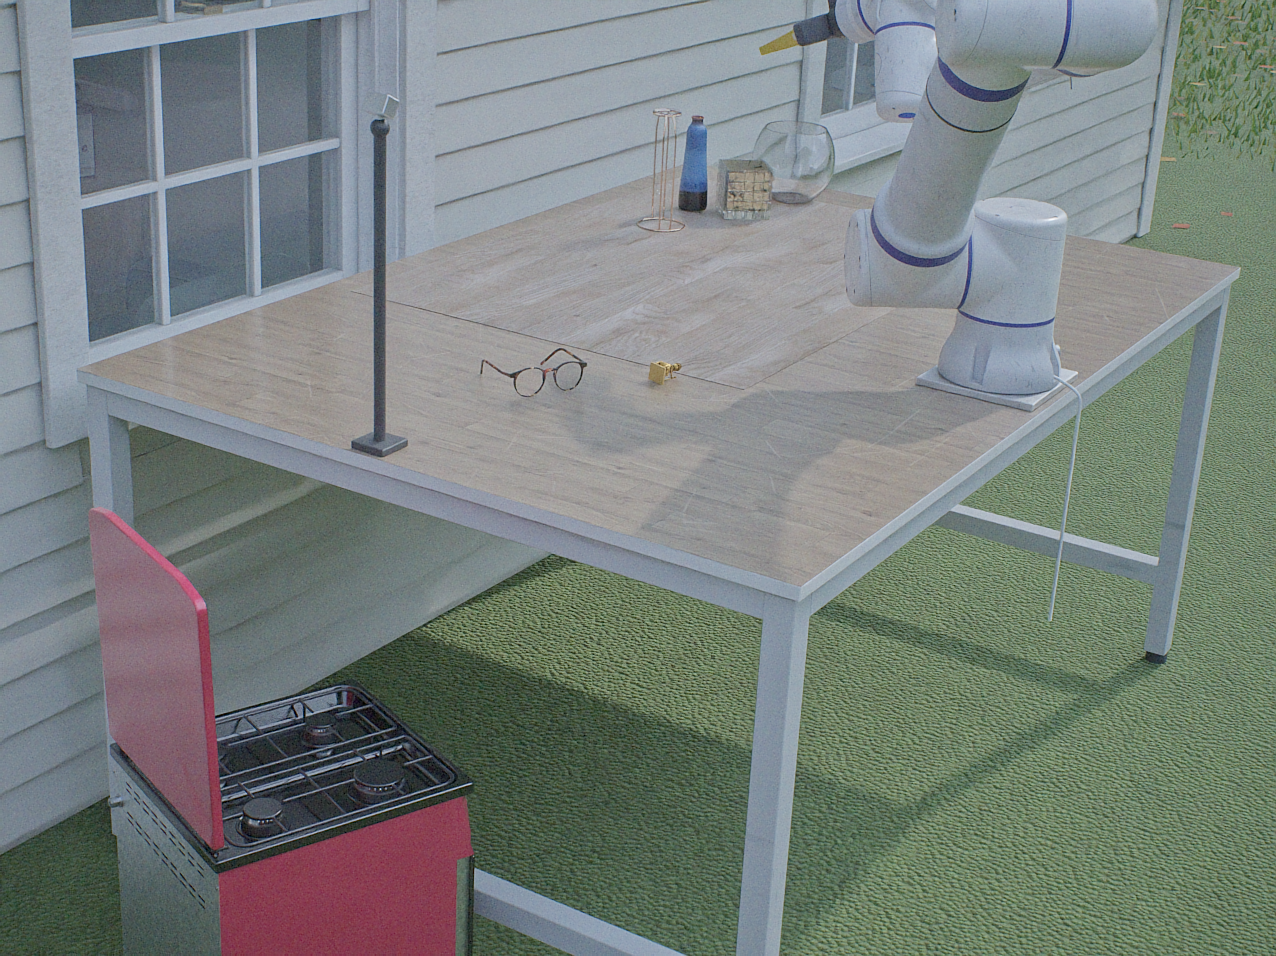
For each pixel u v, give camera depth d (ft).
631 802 12.241
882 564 15.665
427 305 11.716
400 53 12.502
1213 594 15.426
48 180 10.352
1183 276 13.034
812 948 10.932
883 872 11.654
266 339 11.026
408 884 8.892
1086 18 8.636
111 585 8.569
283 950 8.600
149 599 8.207
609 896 11.303
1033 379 10.598
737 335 11.457
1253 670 14.264
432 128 12.869
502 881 10.089
